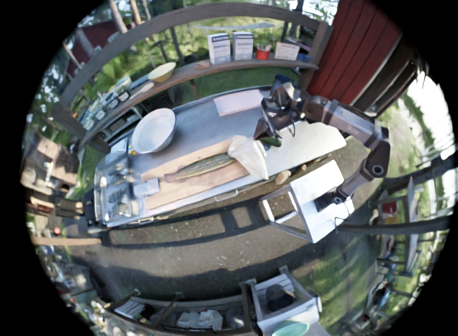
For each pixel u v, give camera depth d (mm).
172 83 428
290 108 320
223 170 573
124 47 189
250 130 670
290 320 393
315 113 269
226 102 735
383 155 156
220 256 1194
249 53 440
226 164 573
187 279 1070
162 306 722
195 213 1342
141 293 880
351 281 923
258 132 422
